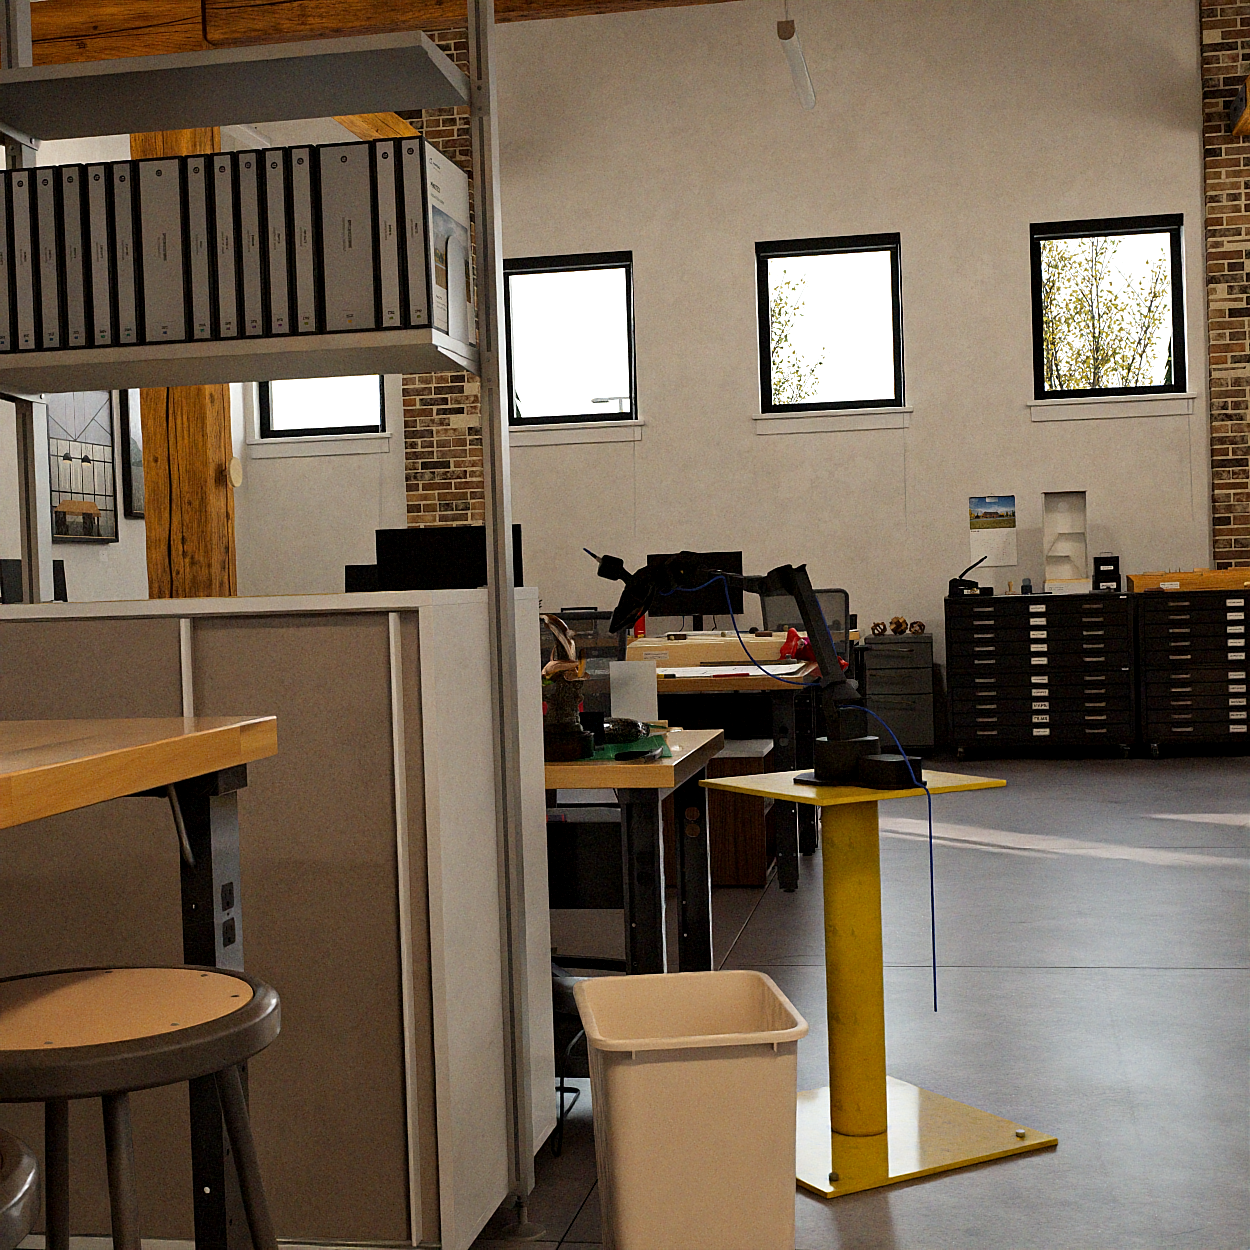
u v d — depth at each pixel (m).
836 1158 3.353
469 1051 2.814
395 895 2.736
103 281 2.837
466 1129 2.784
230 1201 1.921
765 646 7.247
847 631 9.888
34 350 2.859
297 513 11.967
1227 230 10.740
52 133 3.153
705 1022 2.752
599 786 3.423
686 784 4.124
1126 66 10.912
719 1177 2.395
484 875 2.932
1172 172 10.881
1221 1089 3.751
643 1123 2.381
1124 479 10.985
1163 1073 3.883
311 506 11.947
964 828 7.643
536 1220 3.116
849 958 3.474
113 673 2.789
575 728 3.548
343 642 2.740
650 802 3.429
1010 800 8.508
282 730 2.762
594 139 11.526
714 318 11.418
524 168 11.615
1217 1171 3.249
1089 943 5.241
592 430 11.564
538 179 11.601
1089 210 10.977
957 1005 4.550
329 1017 2.762
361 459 11.874
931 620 11.223
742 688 6.223
